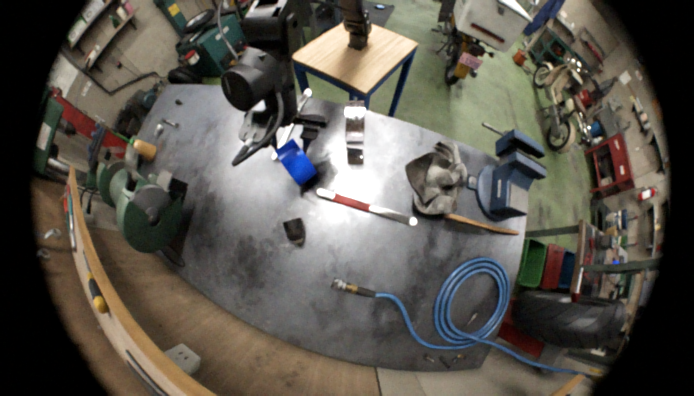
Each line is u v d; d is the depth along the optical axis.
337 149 0.462
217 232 0.407
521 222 0.408
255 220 0.416
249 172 0.448
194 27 0.991
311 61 0.532
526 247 0.773
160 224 0.298
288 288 0.376
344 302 0.369
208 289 0.365
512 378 0.197
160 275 0.308
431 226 0.412
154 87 1.068
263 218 0.418
